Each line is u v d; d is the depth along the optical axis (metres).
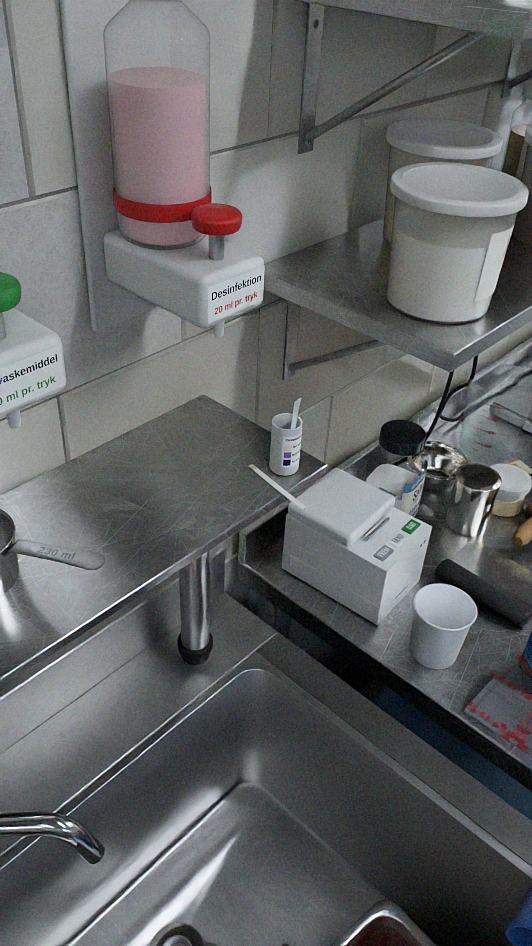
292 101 0.858
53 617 0.675
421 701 1.030
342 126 0.939
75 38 0.634
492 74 1.130
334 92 0.901
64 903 0.981
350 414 1.274
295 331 1.049
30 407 0.785
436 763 0.962
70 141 0.681
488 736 0.972
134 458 0.858
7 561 0.679
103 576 0.716
